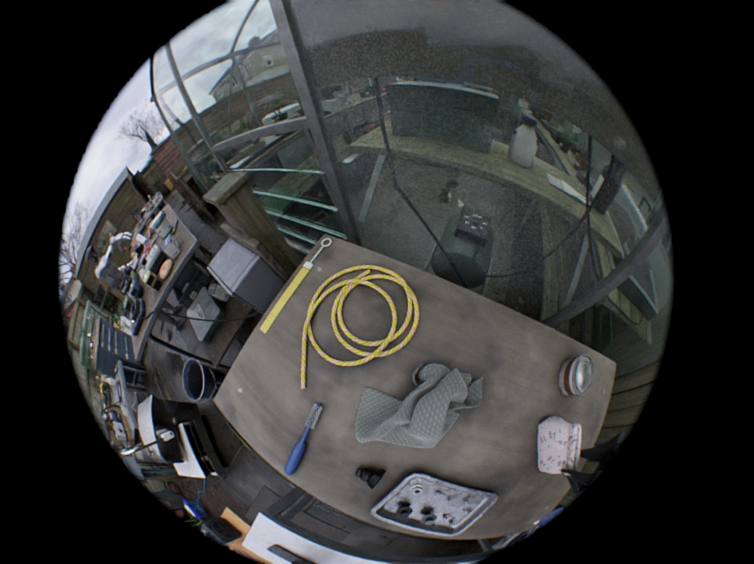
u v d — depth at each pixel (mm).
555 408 177
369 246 1386
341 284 373
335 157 341
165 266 477
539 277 1041
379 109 238
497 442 187
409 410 217
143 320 392
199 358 721
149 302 430
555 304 617
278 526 98
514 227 1288
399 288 362
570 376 175
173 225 695
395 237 1393
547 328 263
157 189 4408
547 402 192
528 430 178
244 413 269
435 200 1541
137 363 950
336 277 391
